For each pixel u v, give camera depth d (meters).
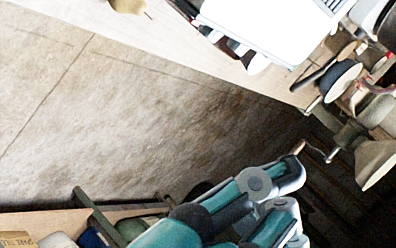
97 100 3.124
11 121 2.782
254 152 5.453
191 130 4.179
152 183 4.424
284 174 0.204
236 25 0.729
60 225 3.444
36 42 2.497
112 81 3.084
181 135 4.131
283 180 0.203
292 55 0.912
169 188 4.724
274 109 4.964
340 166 5.908
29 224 3.189
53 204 3.656
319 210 5.990
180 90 3.637
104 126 3.365
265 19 0.767
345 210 5.870
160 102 3.585
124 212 4.044
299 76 2.092
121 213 4.022
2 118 2.722
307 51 0.940
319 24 0.892
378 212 5.533
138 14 1.087
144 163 4.075
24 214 3.081
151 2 1.227
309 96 2.324
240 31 0.747
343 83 2.282
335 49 1.953
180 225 0.190
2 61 2.449
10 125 2.799
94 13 1.138
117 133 3.522
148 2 1.221
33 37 2.463
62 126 3.090
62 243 3.408
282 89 2.077
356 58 2.324
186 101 3.799
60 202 3.697
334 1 0.858
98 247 3.770
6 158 2.975
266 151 5.669
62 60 2.696
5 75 2.523
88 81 2.946
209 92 3.920
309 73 2.136
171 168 4.449
